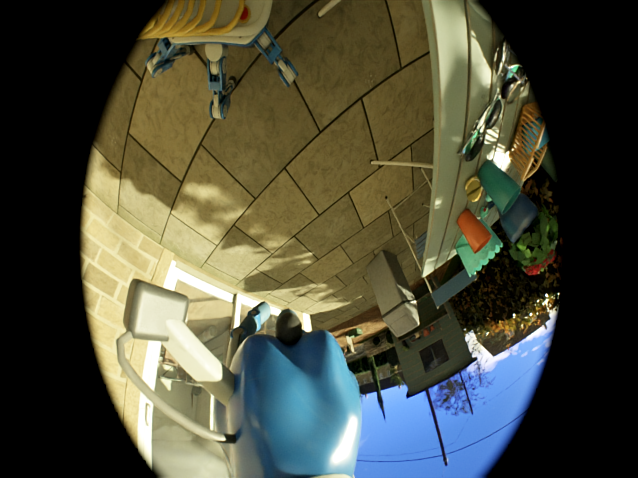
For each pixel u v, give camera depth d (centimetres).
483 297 236.1
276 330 8.2
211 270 136.7
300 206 113.5
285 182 97.5
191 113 55.5
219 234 111.0
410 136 92.4
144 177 62.1
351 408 5.9
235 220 106.8
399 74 65.5
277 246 136.9
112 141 38.3
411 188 126.2
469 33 9.4
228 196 92.7
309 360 6.8
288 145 82.3
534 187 77.0
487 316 262.1
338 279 210.3
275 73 57.5
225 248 122.5
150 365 68.2
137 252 76.8
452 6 7.7
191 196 83.7
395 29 50.0
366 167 103.4
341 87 67.7
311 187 104.8
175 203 82.2
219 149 72.3
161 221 85.7
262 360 6.2
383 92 71.8
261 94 61.9
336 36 51.7
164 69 29.3
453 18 8.7
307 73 60.7
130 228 74.2
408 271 263.4
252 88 59.0
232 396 5.1
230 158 77.6
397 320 151.8
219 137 68.3
